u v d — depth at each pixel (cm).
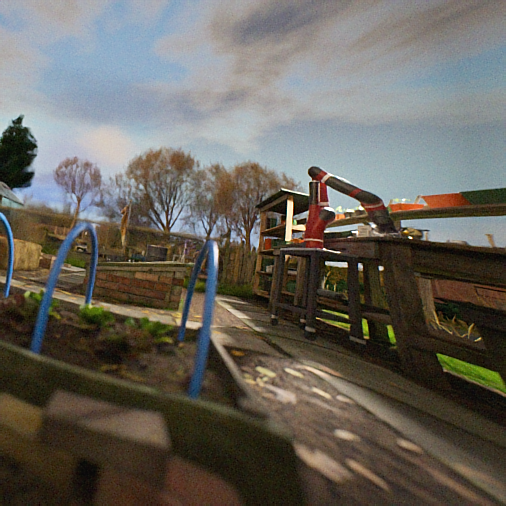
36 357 60.5
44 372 58.6
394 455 68.0
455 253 147.3
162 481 33.7
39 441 39.5
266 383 86.3
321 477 52.1
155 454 34.7
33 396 58.1
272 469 39.0
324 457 57.2
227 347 128.5
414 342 139.8
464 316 129.4
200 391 58.6
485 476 75.3
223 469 41.0
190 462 42.8
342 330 224.6
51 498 35.2
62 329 97.2
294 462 38.3
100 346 87.8
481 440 94.5
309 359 120.8
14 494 34.8
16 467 39.5
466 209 163.6
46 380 58.0
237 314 237.6
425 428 87.5
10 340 80.7
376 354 165.6
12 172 2169.8
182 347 84.9
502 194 157.0
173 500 32.9
